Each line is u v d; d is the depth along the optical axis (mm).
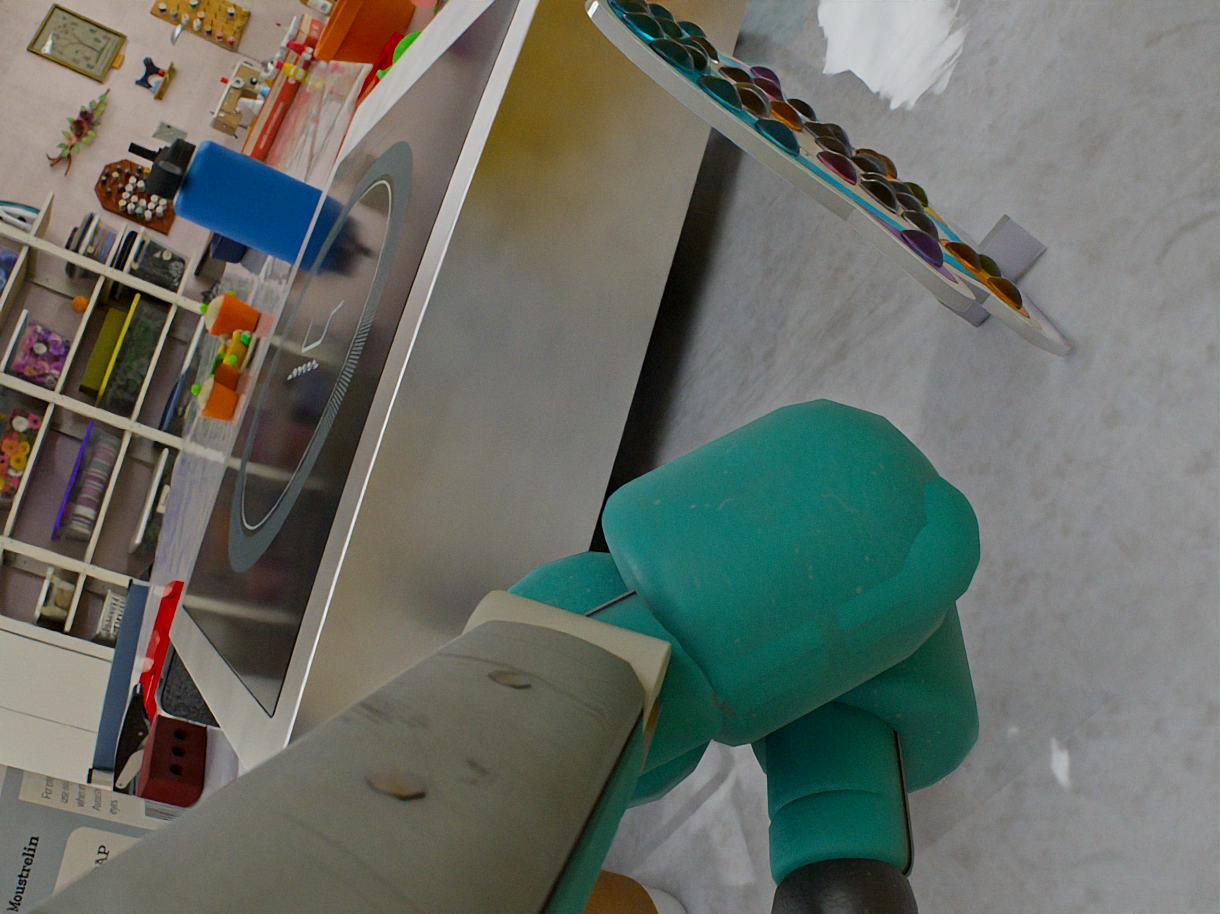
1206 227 202
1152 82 227
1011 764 201
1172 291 205
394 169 424
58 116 4036
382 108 526
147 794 820
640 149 344
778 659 70
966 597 228
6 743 3076
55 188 3963
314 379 410
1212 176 204
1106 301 221
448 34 440
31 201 3887
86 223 3718
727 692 70
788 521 71
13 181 3857
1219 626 172
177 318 3999
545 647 56
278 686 300
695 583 70
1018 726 203
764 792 262
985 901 193
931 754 94
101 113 4160
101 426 3863
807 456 73
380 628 292
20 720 3125
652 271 345
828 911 75
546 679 51
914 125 305
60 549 3647
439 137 370
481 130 320
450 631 303
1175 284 205
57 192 3965
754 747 97
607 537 79
